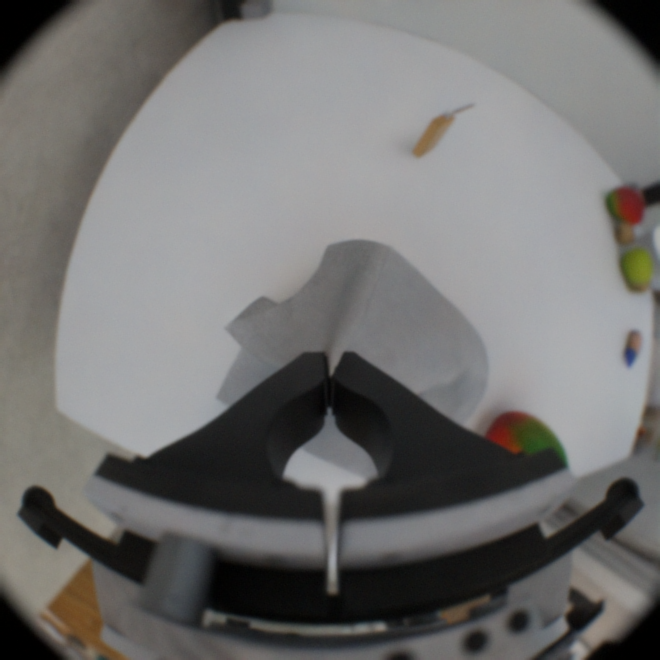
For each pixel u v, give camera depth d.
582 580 0.180
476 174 0.201
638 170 0.188
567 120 0.229
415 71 0.197
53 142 0.118
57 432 0.227
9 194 0.086
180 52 0.225
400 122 0.193
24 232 0.133
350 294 0.088
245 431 0.053
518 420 0.157
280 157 0.183
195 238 0.177
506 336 0.202
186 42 0.215
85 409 0.164
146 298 0.173
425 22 0.169
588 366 0.219
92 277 0.166
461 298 0.197
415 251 0.193
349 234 0.188
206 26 0.219
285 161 0.183
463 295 0.198
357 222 0.189
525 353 0.205
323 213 0.186
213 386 0.179
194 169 0.175
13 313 0.142
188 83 0.171
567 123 0.231
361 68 0.190
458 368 0.141
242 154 0.180
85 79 0.098
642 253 0.177
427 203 0.195
